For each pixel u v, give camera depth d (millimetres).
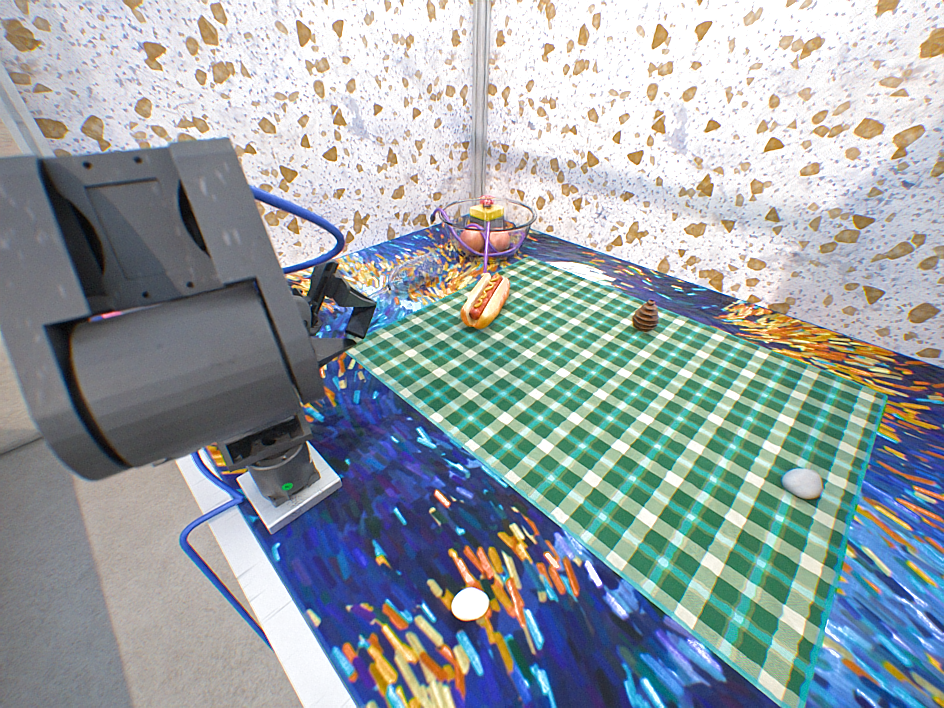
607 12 759
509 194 1108
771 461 499
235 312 153
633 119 808
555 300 802
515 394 590
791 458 503
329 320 742
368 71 815
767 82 646
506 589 382
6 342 126
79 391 137
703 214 793
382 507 448
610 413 561
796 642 349
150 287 165
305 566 398
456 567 398
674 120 759
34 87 527
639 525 432
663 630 357
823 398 588
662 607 370
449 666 335
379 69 829
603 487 469
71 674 1048
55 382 128
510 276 882
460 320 743
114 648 1093
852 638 353
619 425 544
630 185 868
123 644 1101
